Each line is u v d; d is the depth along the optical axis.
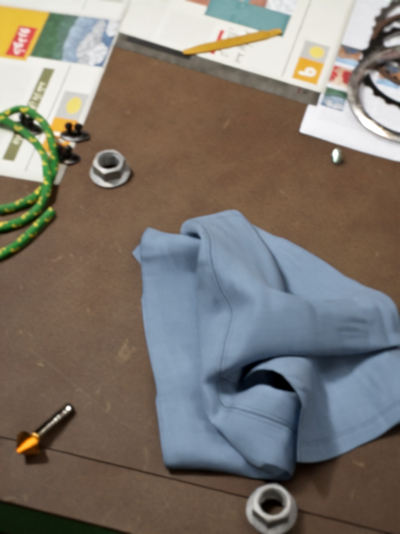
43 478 0.918
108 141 1.162
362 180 1.122
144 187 1.121
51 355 0.994
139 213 1.099
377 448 0.931
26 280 1.048
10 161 1.146
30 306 1.029
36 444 0.916
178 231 1.083
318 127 1.170
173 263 1.031
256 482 0.913
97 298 1.033
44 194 1.099
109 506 0.901
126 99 1.202
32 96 1.207
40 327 1.014
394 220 1.088
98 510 0.899
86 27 1.277
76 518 0.895
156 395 0.953
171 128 1.173
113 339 1.004
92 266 1.057
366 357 0.979
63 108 1.194
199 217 1.078
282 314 0.935
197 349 0.990
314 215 1.094
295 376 0.911
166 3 1.303
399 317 1.015
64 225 1.090
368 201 1.104
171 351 0.991
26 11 1.297
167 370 0.969
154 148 1.155
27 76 1.227
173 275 1.033
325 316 0.950
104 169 1.109
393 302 1.002
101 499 0.905
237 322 0.947
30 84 1.219
